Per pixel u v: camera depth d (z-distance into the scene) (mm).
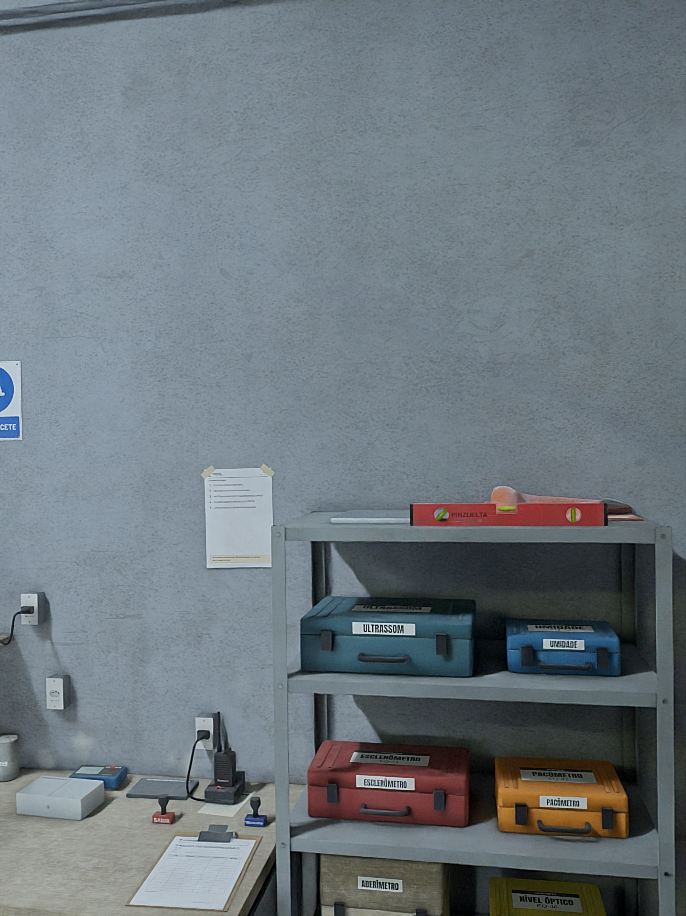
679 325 2125
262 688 2349
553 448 2189
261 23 2316
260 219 2326
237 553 2352
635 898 2152
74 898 1746
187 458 2379
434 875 1865
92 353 2428
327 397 2299
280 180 2314
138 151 2390
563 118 2170
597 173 2156
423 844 1823
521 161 2191
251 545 2344
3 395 2481
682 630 2137
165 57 2370
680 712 2141
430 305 2242
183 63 2360
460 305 2227
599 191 2156
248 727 2359
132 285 2401
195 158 2359
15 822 2110
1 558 2494
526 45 2184
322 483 2306
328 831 1891
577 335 2172
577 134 2164
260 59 2318
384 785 1928
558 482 2188
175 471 2386
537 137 2183
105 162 2410
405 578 2268
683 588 2134
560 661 1854
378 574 2281
